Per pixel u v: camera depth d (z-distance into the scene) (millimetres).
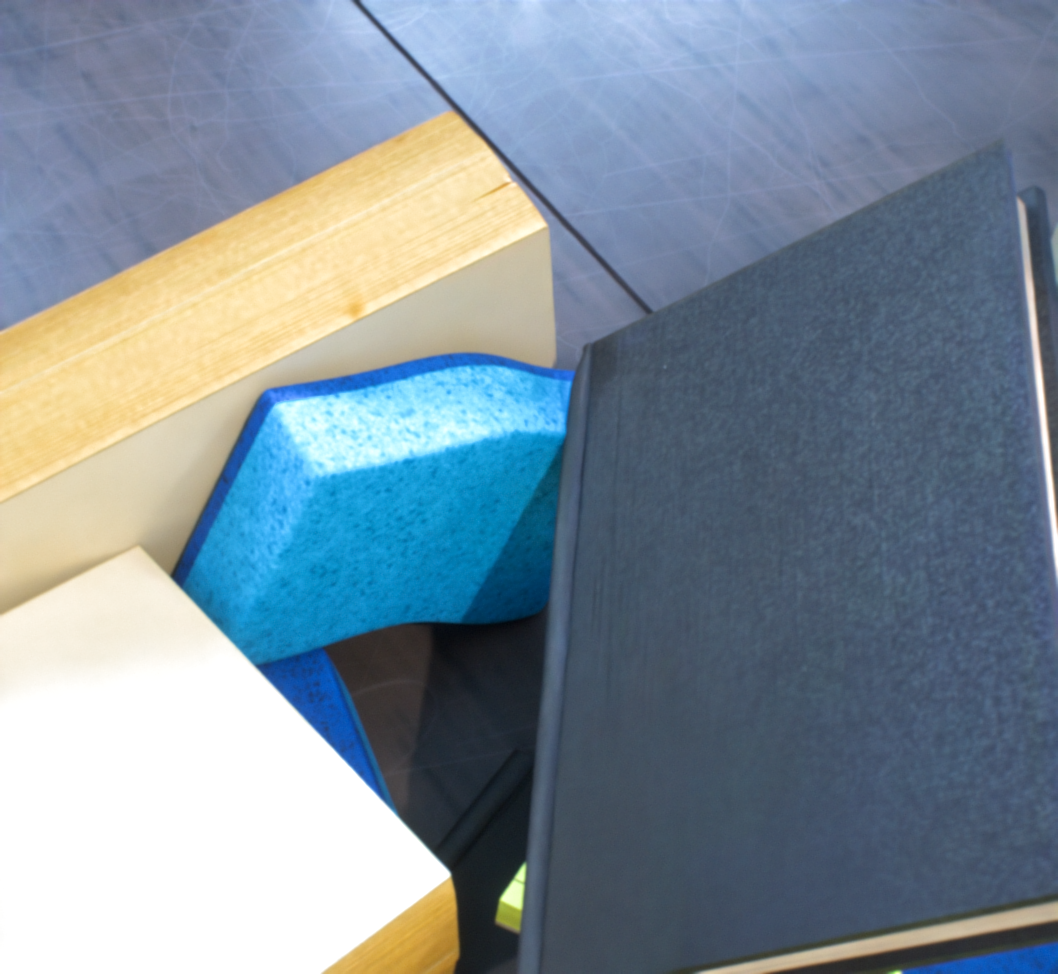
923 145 514
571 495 367
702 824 296
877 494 306
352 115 523
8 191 512
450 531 383
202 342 354
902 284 328
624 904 299
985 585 279
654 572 336
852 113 520
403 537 374
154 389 349
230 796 330
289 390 353
